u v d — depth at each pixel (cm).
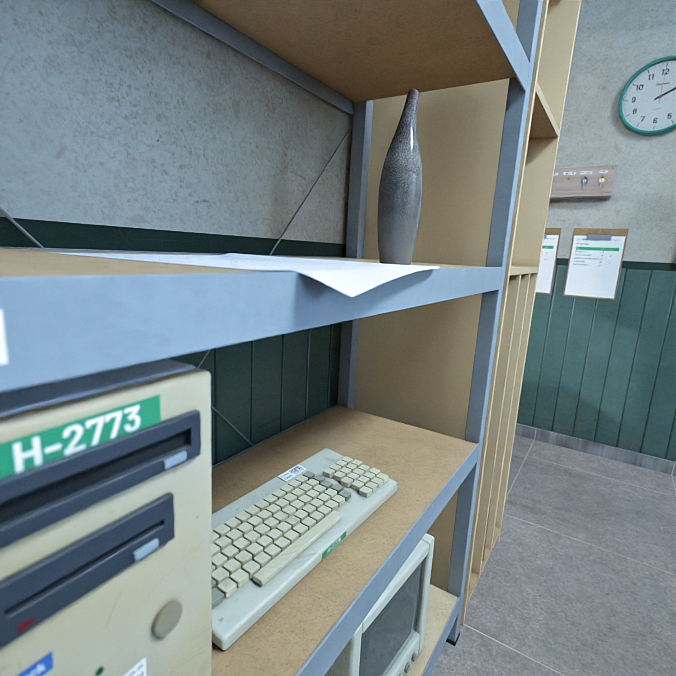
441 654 108.2
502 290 94.7
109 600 25.6
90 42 55.5
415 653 87.7
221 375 83.2
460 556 106.1
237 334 28.8
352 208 107.9
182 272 28.5
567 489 189.0
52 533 22.2
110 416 23.8
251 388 91.2
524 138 91.5
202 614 32.7
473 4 61.0
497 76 84.4
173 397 27.2
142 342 23.0
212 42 70.3
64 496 22.4
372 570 58.4
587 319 217.8
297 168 92.3
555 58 121.4
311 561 57.2
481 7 57.0
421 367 111.8
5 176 50.2
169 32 64.0
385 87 92.7
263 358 92.6
